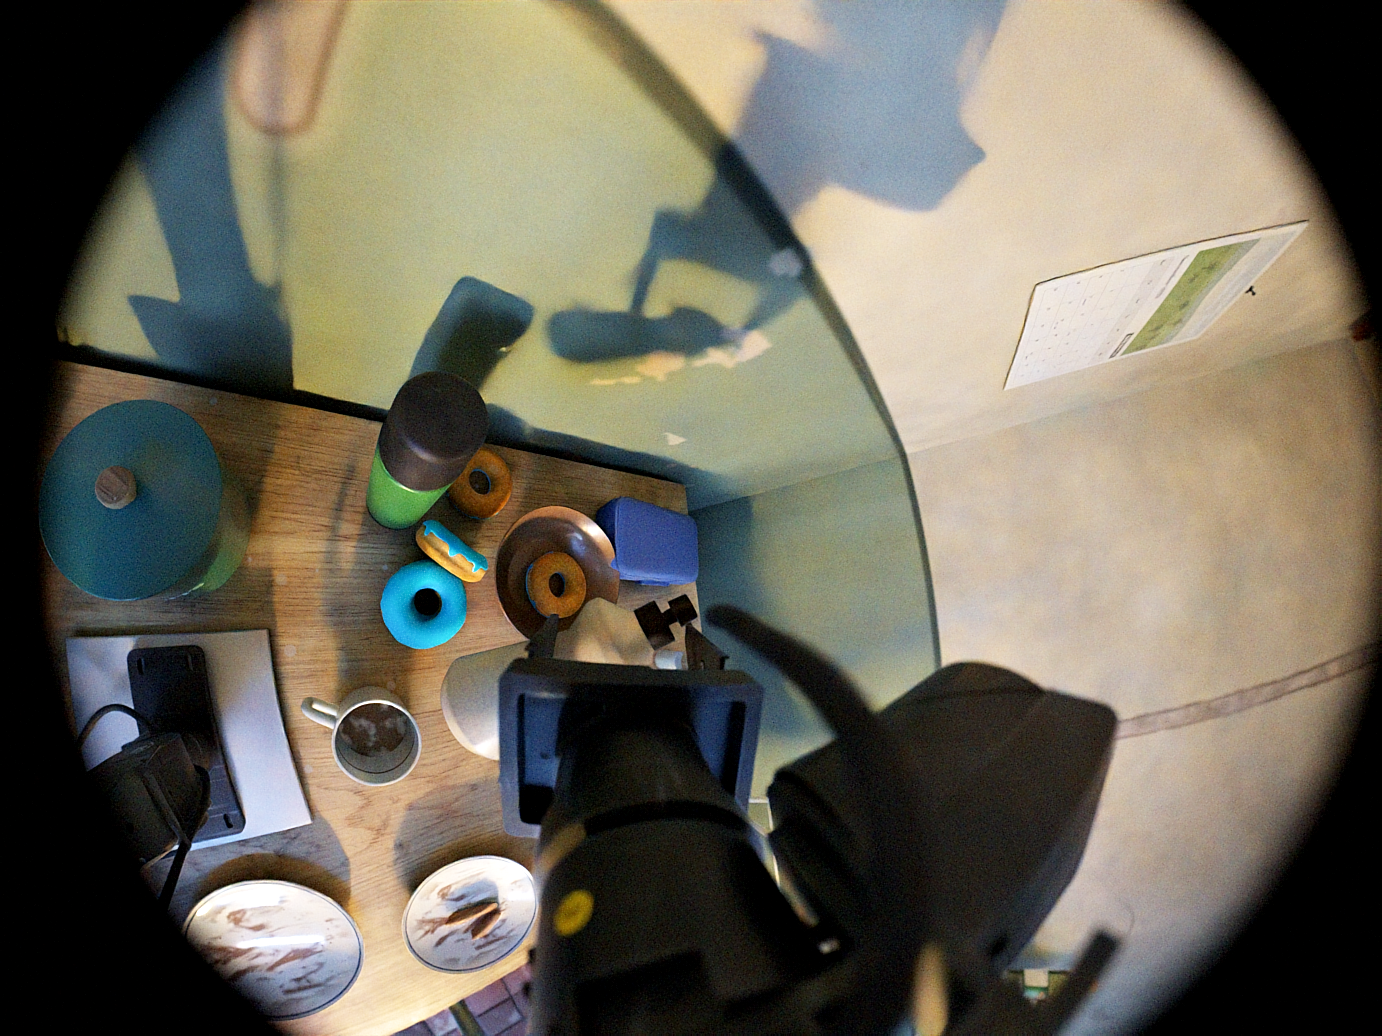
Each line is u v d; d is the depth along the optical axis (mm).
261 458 205
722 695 123
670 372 399
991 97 99
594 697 109
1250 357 270
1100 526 551
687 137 144
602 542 527
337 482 277
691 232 215
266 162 61
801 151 156
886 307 309
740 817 68
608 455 633
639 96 116
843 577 923
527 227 183
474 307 239
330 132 71
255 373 191
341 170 93
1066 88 75
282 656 191
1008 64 77
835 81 110
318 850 141
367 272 166
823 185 180
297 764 166
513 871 285
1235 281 138
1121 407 525
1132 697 439
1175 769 317
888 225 210
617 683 112
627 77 105
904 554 834
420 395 177
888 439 726
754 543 1097
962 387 493
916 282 272
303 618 220
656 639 210
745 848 57
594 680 111
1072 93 76
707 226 211
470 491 392
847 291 287
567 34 77
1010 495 691
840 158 159
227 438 173
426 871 217
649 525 595
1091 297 246
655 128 136
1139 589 475
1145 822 320
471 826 285
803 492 1019
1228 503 342
